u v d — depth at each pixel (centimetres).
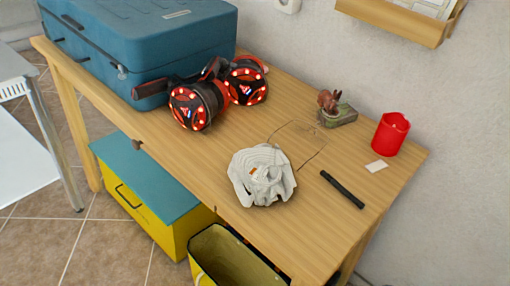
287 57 116.3
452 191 97.2
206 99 83.6
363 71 99.4
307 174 82.8
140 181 134.3
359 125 99.7
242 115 97.0
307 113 101.2
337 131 96.4
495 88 78.7
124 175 135.6
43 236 146.5
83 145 146.6
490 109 81.3
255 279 125.2
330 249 68.2
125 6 91.8
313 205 76.0
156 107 94.5
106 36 84.6
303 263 65.3
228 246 128.6
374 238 126.6
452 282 111.4
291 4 100.5
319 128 96.5
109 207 160.8
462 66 81.3
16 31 228.4
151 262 143.2
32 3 243.5
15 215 152.4
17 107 205.6
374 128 99.4
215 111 88.3
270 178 75.1
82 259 140.9
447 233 104.5
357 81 102.3
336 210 75.6
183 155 82.9
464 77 82.1
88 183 169.7
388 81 95.6
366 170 86.1
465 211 97.3
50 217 153.5
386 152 89.5
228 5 100.1
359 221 74.1
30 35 252.8
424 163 99.3
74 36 98.6
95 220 154.9
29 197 160.1
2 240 143.3
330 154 89.0
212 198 75.6
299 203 76.0
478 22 75.3
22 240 144.2
